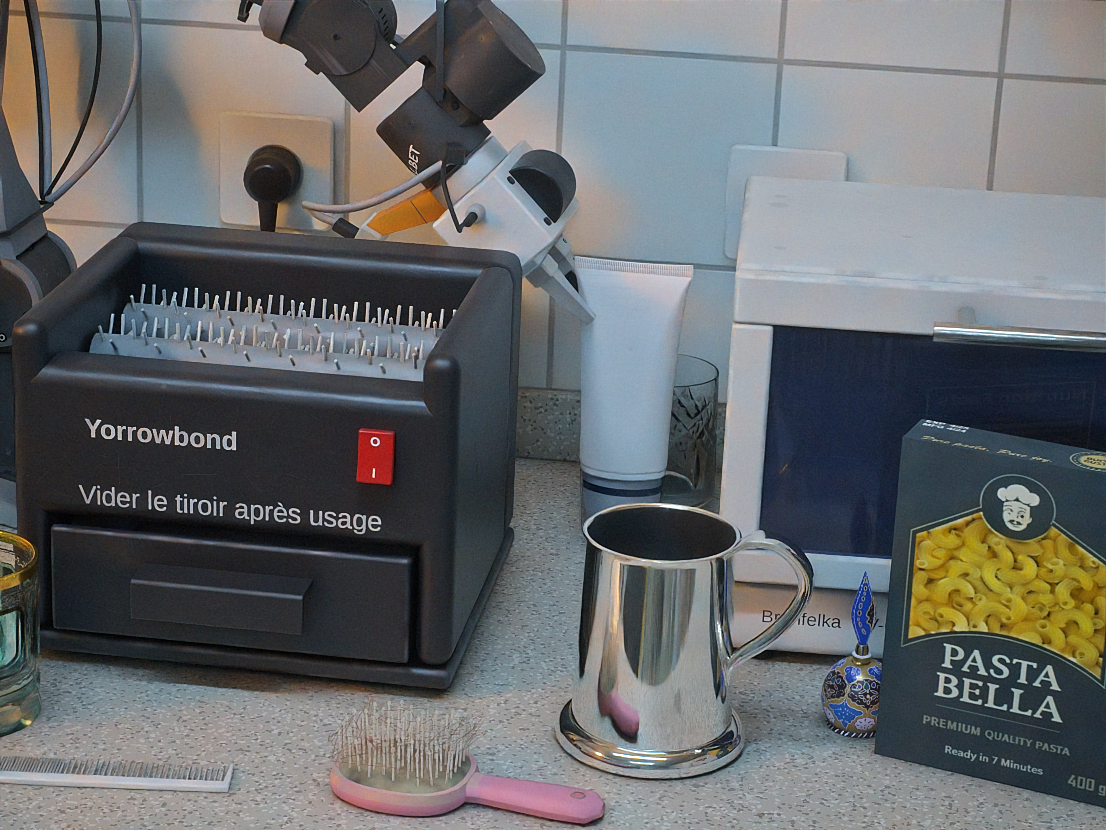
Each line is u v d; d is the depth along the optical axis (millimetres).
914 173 1843
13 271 1758
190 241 1676
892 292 1512
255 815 1403
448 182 1707
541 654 1611
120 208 1915
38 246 1805
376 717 1443
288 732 1497
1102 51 1801
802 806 1439
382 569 1514
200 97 1882
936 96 1824
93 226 1922
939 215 1651
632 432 1749
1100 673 1430
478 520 1592
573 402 1913
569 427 1920
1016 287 1520
